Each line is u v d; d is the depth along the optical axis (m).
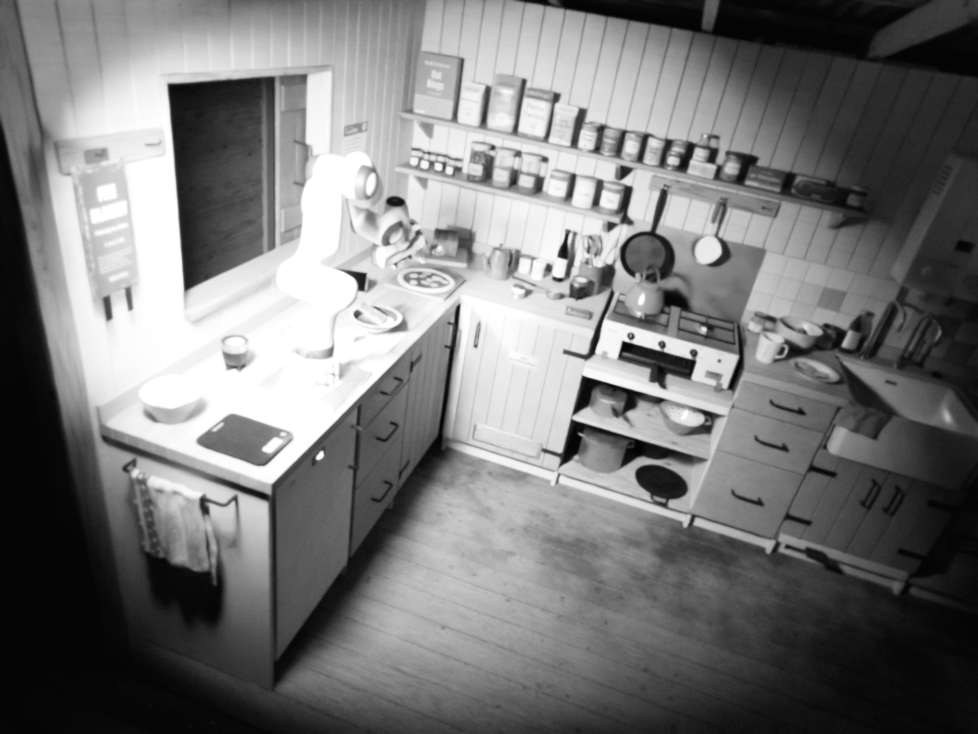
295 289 1.970
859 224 2.919
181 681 2.145
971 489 3.032
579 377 3.012
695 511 3.131
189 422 1.881
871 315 3.058
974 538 2.916
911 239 2.817
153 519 1.850
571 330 2.903
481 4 2.999
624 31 2.873
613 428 3.096
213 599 2.038
